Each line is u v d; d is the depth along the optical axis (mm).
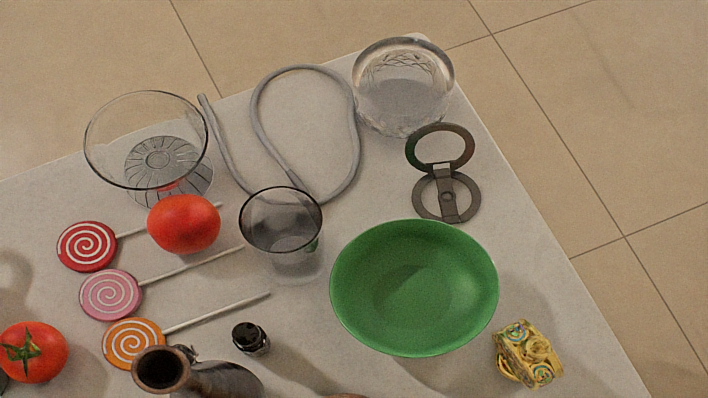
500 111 1712
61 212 875
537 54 1749
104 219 873
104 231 860
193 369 606
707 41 1758
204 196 879
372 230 813
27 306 847
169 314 844
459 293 835
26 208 877
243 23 1774
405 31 1766
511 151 1688
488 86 1728
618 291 1604
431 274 845
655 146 1689
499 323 839
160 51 1757
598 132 1698
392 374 826
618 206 1653
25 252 863
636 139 1693
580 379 822
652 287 1606
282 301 847
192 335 838
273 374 826
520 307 844
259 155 892
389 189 880
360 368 827
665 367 1561
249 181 884
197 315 844
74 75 1743
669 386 1550
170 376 616
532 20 1772
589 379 822
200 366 648
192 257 861
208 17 1779
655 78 1732
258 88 907
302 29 1769
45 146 1698
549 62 1744
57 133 1706
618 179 1669
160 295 850
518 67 1741
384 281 844
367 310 831
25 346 785
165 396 820
